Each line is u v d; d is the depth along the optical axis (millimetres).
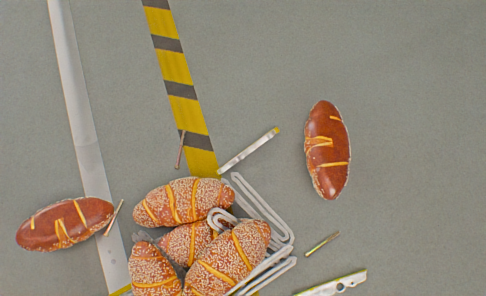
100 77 932
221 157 881
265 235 752
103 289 818
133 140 894
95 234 845
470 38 940
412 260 820
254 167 874
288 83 919
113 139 895
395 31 946
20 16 979
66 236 790
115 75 932
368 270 818
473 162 867
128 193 866
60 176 877
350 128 891
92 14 973
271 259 800
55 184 873
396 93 908
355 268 820
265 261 797
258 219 766
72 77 927
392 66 925
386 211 846
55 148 893
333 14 959
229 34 951
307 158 831
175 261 784
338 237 835
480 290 801
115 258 827
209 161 878
